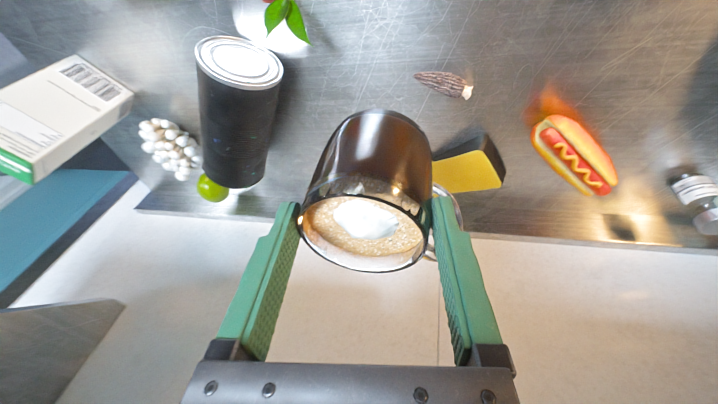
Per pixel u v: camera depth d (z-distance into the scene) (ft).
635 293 1.365
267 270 0.488
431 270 1.587
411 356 1.312
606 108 1.195
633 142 1.280
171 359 1.448
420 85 1.271
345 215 0.594
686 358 1.172
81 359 1.478
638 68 1.069
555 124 1.161
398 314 1.448
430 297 1.485
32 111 1.278
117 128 1.849
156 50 1.387
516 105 1.256
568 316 1.337
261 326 0.436
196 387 0.326
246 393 0.317
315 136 1.593
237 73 1.115
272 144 1.698
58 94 1.368
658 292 1.355
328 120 1.499
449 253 0.479
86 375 1.451
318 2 1.107
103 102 1.486
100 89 1.500
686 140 1.230
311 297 1.574
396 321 1.426
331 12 1.124
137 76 1.521
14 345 1.231
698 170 1.319
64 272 1.937
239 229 1.989
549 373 1.199
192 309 1.622
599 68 1.093
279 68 1.239
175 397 1.328
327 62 1.273
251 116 1.217
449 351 1.298
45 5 1.325
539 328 1.319
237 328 0.410
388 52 1.194
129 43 1.387
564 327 1.308
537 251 1.579
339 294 1.564
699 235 1.448
